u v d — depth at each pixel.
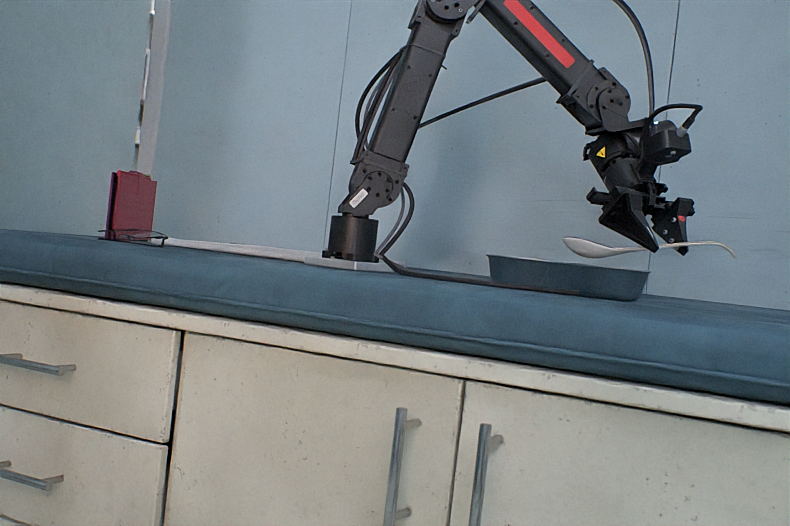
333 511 1.113
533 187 1.683
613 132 1.348
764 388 0.895
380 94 1.340
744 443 0.910
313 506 1.126
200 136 2.029
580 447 0.983
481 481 0.985
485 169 1.726
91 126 1.969
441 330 1.046
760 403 0.911
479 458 0.985
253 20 1.979
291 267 1.170
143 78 2.091
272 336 1.146
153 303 1.252
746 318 1.004
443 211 1.761
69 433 1.309
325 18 1.898
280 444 1.151
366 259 1.280
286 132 1.929
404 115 1.284
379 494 1.087
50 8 1.836
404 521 1.071
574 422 0.987
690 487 0.931
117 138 2.042
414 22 1.293
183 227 2.039
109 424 1.277
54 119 1.876
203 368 1.209
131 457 1.257
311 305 1.123
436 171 1.771
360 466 1.099
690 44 1.570
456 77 1.761
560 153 1.663
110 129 2.020
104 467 1.278
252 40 1.978
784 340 0.891
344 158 1.863
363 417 1.101
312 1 1.914
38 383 1.341
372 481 1.091
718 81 1.547
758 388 0.898
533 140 1.687
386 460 1.084
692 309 1.099
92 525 1.283
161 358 1.241
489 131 1.726
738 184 1.525
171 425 1.263
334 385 1.120
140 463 1.249
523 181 1.692
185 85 2.054
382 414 1.090
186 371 1.222
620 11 1.626
